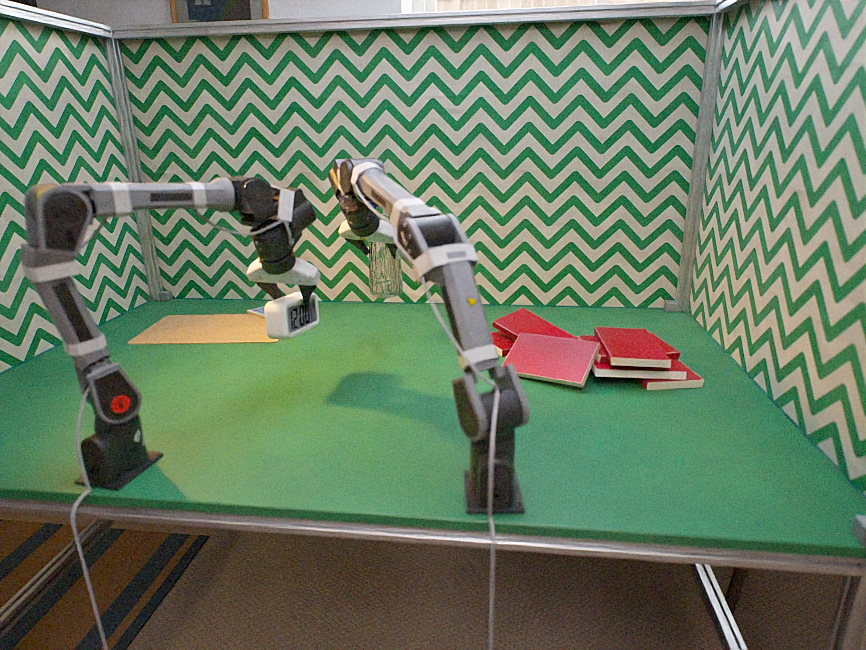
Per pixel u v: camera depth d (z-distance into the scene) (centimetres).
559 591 156.8
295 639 143.5
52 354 137.5
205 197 88.3
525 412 78.7
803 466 87.5
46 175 137.9
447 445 95.1
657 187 152.6
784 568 74.3
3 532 183.3
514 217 159.9
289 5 199.7
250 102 159.0
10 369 129.1
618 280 161.9
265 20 148.9
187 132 164.0
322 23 148.0
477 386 116.5
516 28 144.7
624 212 155.7
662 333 144.0
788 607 150.3
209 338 145.4
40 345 137.3
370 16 145.4
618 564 166.0
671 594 155.1
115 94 160.1
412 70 151.0
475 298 80.9
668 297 161.6
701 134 144.5
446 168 158.0
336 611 151.6
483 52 147.5
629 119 148.2
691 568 138.0
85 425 103.8
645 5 137.0
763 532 73.6
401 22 145.0
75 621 149.3
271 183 165.6
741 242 124.2
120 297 165.5
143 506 83.4
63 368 129.2
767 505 78.8
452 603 153.5
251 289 177.2
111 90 159.6
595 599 153.9
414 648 140.4
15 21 128.2
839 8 89.2
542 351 120.9
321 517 79.9
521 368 119.2
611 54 143.9
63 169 143.1
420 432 99.3
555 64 146.3
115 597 156.8
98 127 154.9
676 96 145.1
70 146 145.2
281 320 107.8
